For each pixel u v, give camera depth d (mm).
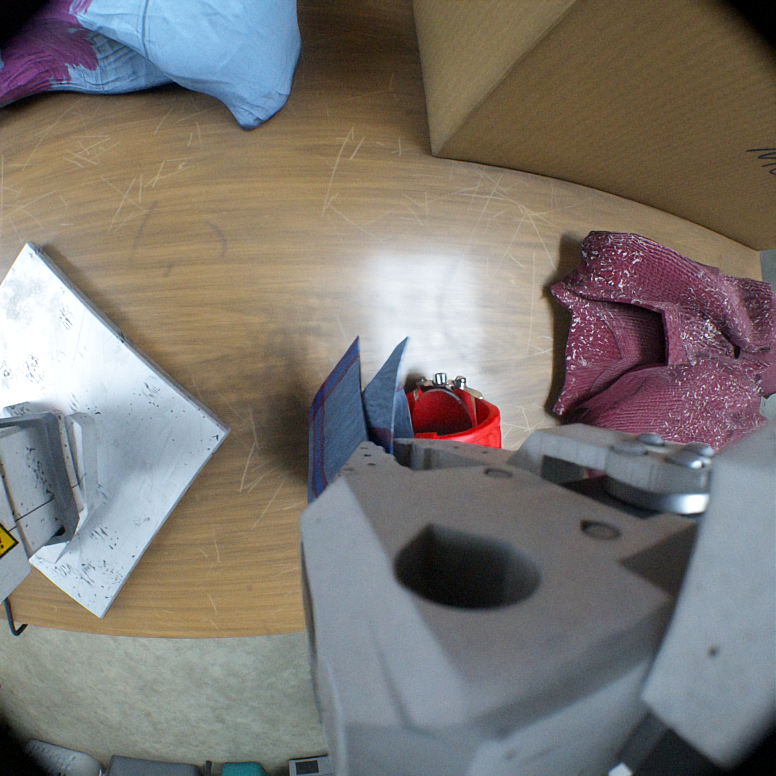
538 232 216
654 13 58
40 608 154
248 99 141
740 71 66
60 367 142
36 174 130
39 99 119
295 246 180
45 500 96
